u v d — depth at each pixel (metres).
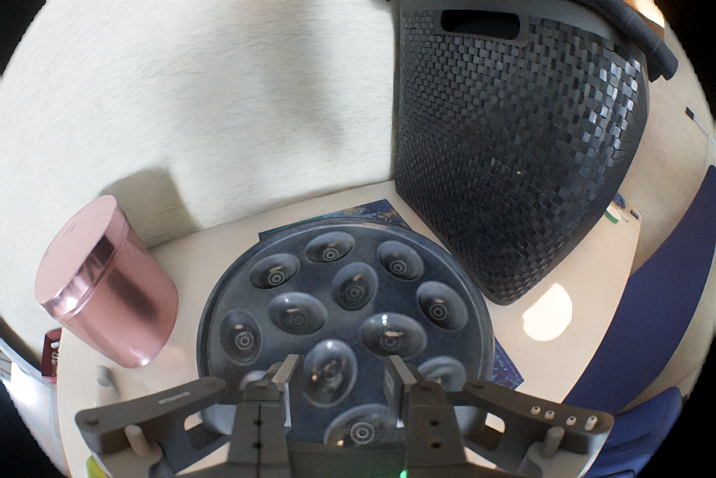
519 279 0.193
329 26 0.218
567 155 0.111
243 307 0.214
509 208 0.181
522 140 0.146
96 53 0.099
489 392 0.056
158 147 0.228
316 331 0.200
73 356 0.133
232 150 0.281
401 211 0.356
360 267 0.256
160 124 0.212
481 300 0.207
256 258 0.261
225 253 0.297
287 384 0.074
